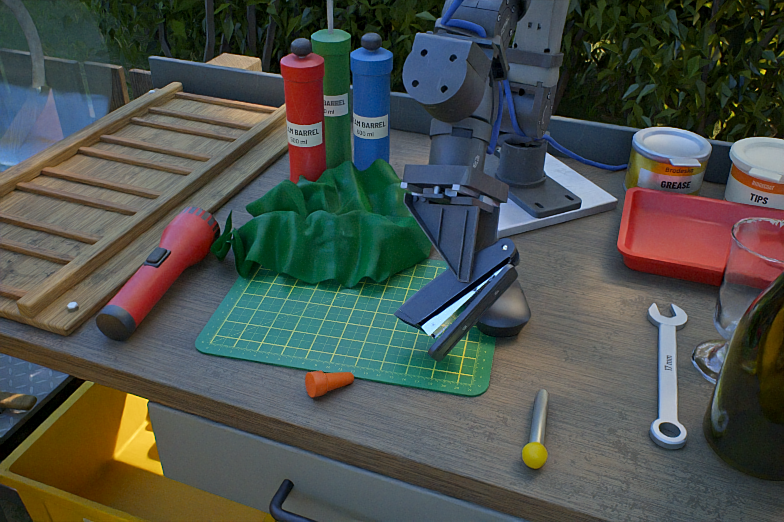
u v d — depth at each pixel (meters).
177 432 0.742
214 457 0.741
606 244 0.922
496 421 0.670
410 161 1.112
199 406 0.705
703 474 0.621
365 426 0.663
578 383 0.712
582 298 0.827
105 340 0.759
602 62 3.330
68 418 1.193
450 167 0.690
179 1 2.912
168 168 1.045
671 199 0.970
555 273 0.868
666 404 0.680
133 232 0.893
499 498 0.616
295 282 0.843
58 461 1.187
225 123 1.180
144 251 0.877
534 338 0.768
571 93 3.161
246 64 1.469
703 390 0.706
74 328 0.768
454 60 0.659
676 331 0.780
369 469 0.661
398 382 0.707
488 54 0.697
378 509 0.686
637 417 0.675
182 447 0.753
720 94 2.233
